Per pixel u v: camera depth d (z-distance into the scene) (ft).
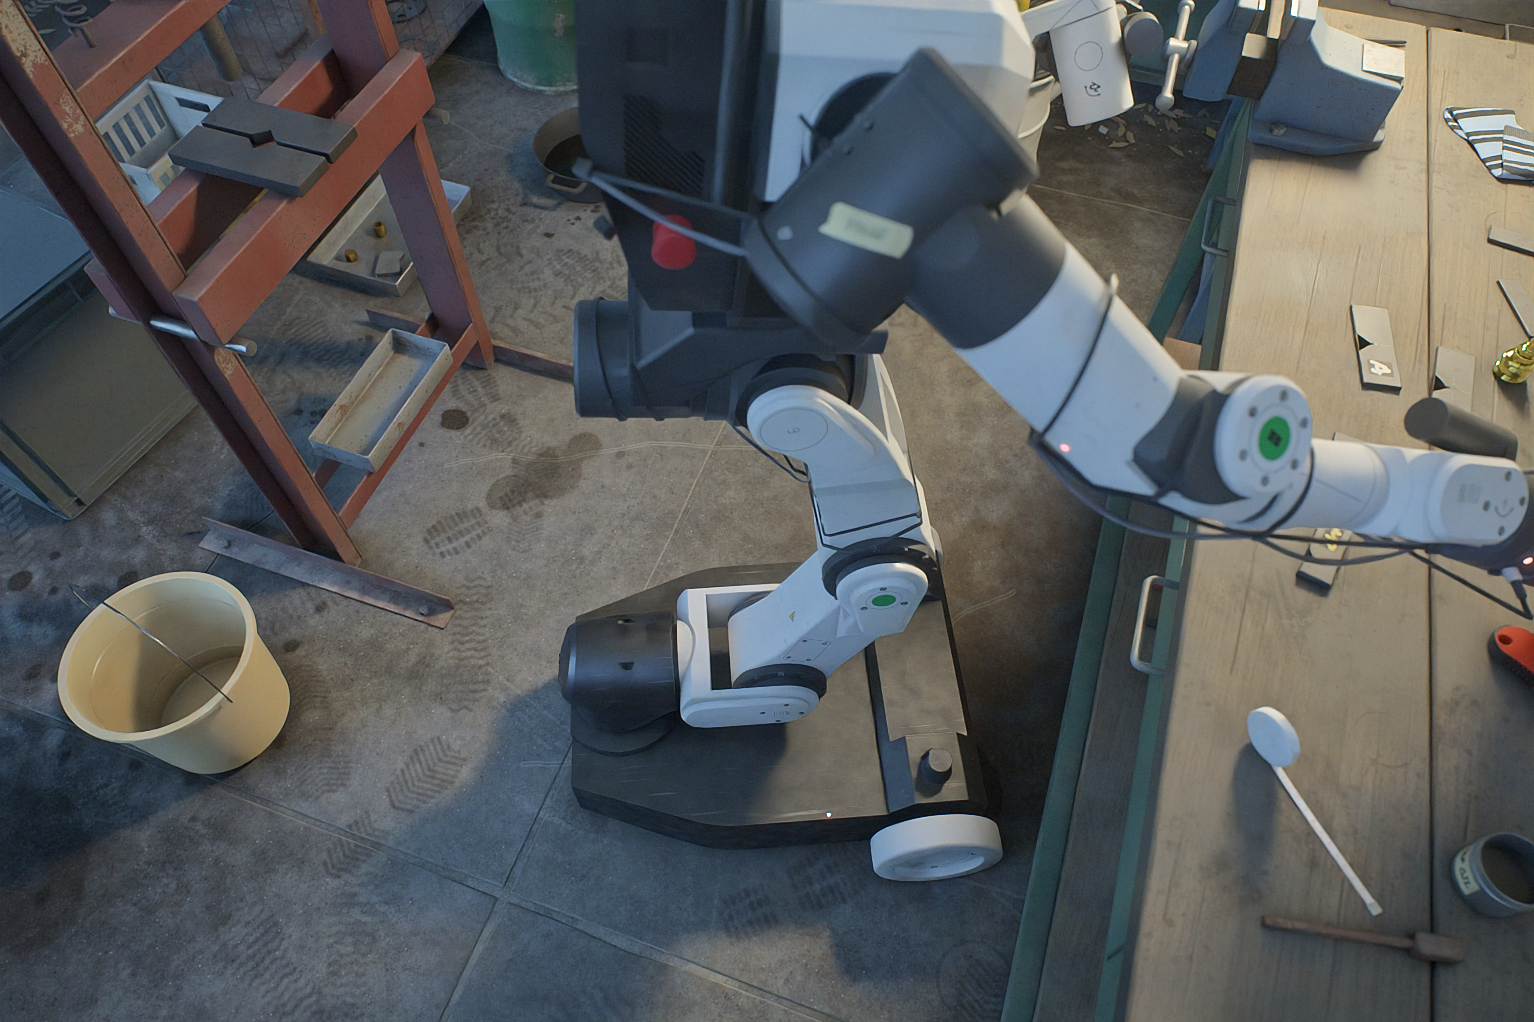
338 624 6.292
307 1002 5.132
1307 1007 2.558
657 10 2.013
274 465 5.816
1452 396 3.622
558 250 8.113
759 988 5.181
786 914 5.371
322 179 4.980
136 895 5.411
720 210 2.188
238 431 5.559
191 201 4.846
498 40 9.098
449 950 5.268
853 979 5.200
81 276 6.090
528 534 6.655
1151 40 3.253
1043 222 1.922
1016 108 2.242
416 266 6.716
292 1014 5.101
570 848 5.554
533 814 5.654
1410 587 3.219
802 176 2.057
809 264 1.856
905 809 5.054
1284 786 2.867
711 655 5.570
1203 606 3.179
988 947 5.286
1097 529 6.694
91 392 6.457
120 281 4.567
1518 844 2.682
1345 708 2.996
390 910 5.374
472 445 7.050
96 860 5.509
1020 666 6.155
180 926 5.327
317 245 8.134
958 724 5.282
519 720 5.955
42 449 6.311
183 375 5.073
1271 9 4.998
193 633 5.843
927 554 4.054
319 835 5.587
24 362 5.986
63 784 5.736
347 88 5.648
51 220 6.234
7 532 6.648
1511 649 3.041
